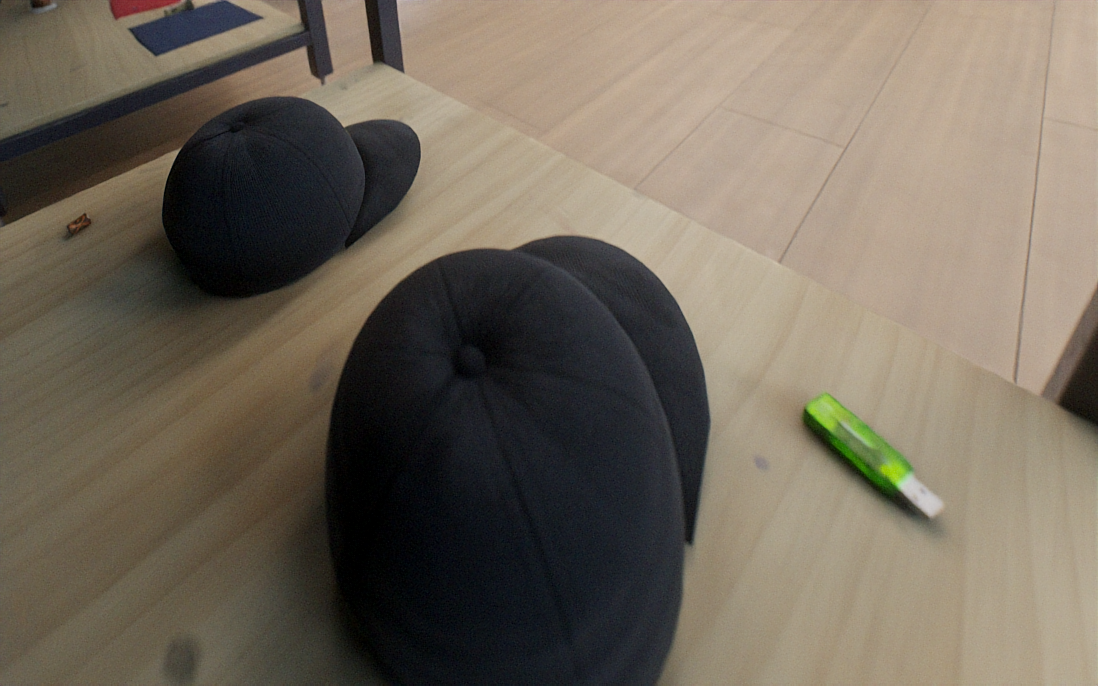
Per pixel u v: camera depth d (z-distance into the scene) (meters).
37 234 0.502
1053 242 0.575
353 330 0.364
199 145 0.430
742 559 0.233
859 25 1.132
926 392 0.286
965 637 0.205
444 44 1.301
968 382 0.289
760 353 0.317
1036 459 0.254
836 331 0.324
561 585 0.173
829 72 0.964
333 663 0.218
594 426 0.201
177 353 0.363
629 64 1.086
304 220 0.401
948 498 0.244
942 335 0.495
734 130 0.832
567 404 0.206
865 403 0.285
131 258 0.456
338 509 0.212
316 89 0.728
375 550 0.191
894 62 0.971
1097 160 0.682
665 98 0.946
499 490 0.186
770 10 1.264
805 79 0.951
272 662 0.220
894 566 0.225
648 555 0.187
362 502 0.201
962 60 0.950
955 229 0.606
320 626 0.228
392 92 0.693
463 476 0.191
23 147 0.731
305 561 0.250
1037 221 0.603
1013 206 0.628
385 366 0.234
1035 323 0.495
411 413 0.212
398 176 0.481
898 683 0.196
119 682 0.220
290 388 0.330
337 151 0.442
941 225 0.614
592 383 0.214
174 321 0.389
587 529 0.180
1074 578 0.216
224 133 0.438
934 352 0.306
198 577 0.249
